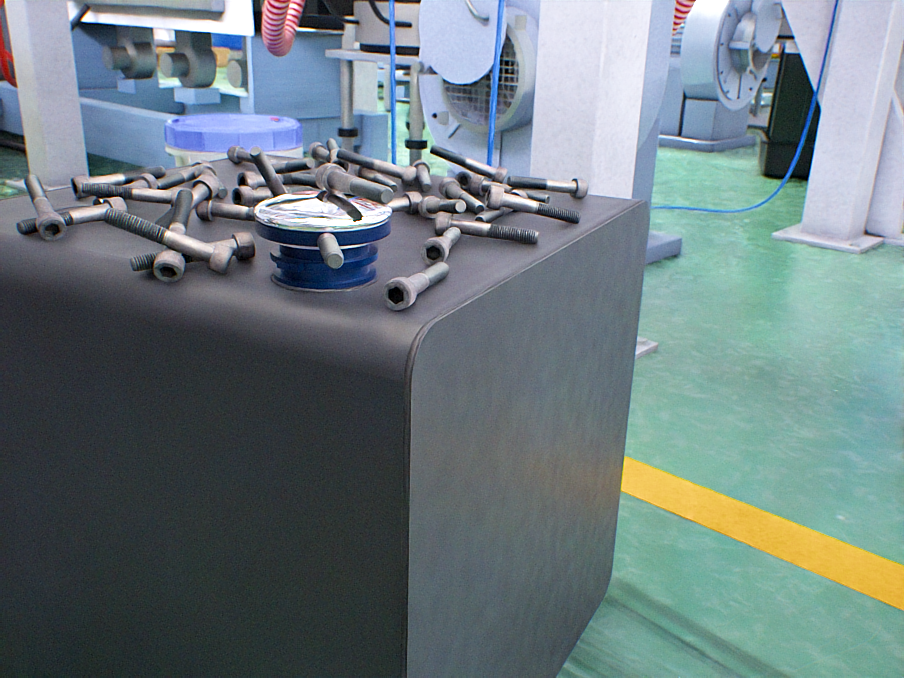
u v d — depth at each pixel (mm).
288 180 750
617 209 709
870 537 1005
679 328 1646
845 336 1631
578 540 761
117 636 614
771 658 812
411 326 443
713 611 872
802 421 1285
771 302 1811
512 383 554
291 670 540
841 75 2173
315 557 501
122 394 536
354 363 447
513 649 657
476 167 777
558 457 667
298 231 466
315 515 491
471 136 1910
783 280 1963
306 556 504
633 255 745
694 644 826
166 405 521
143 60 3248
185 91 3054
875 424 1283
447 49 1771
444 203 614
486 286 504
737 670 795
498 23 1212
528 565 651
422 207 649
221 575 544
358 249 492
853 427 1271
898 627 860
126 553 581
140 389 527
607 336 722
